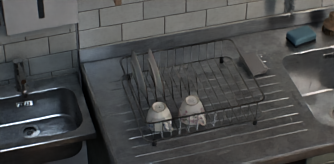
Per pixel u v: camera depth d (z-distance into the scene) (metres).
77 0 2.664
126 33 2.819
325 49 2.942
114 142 2.556
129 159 2.503
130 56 2.711
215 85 2.769
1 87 2.797
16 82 2.759
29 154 2.661
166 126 2.550
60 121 2.850
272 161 2.528
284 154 2.529
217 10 2.877
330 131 2.613
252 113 2.627
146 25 2.823
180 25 2.869
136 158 2.507
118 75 2.796
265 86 2.770
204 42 2.772
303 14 3.006
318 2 2.998
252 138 2.582
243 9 2.910
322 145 2.560
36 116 2.845
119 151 2.527
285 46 2.937
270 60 2.875
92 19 2.734
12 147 2.582
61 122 2.847
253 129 2.613
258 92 2.747
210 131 2.600
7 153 2.584
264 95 2.578
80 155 3.162
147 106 2.683
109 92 2.730
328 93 3.067
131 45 2.854
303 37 2.925
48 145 2.616
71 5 2.517
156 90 2.743
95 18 2.735
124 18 2.773
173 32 2.879
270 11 2.956
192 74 2.804
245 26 2.958
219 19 2.907
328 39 2.975
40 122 2.844
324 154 2.638
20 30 2.519
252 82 2.784
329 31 2.992
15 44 2.703
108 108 2.672
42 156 2.688
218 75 2.808
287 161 2.552
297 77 2.986
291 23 3.018
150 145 2.550
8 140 2.773
